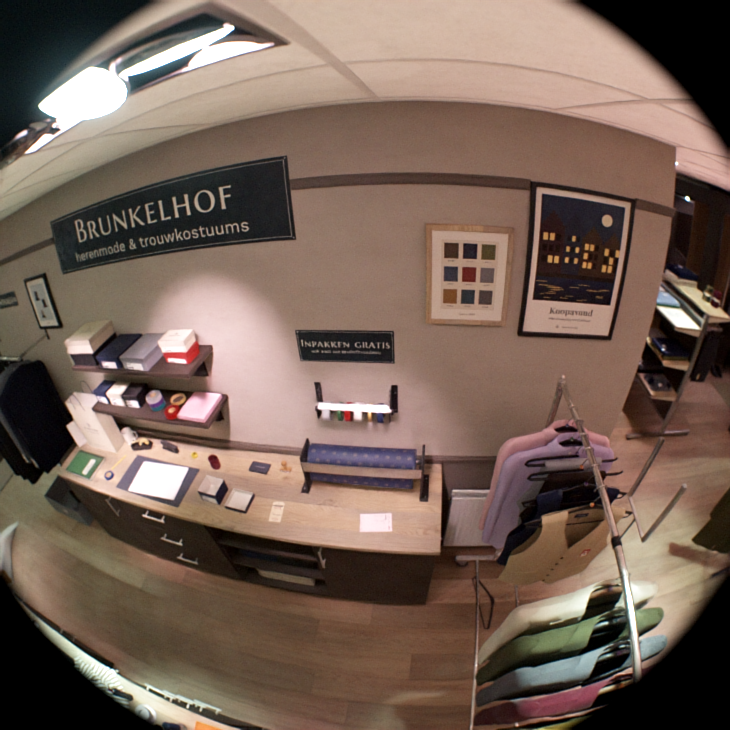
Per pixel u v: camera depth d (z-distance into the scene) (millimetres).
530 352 1536
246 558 2033
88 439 2094
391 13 261
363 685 1587
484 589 2095
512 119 1035
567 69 396
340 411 1707
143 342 1673
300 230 1386
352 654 1781
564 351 1506
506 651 780
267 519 1721
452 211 1269
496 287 1383
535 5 188
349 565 1737
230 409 1969
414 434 1879
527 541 1150
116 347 1658
